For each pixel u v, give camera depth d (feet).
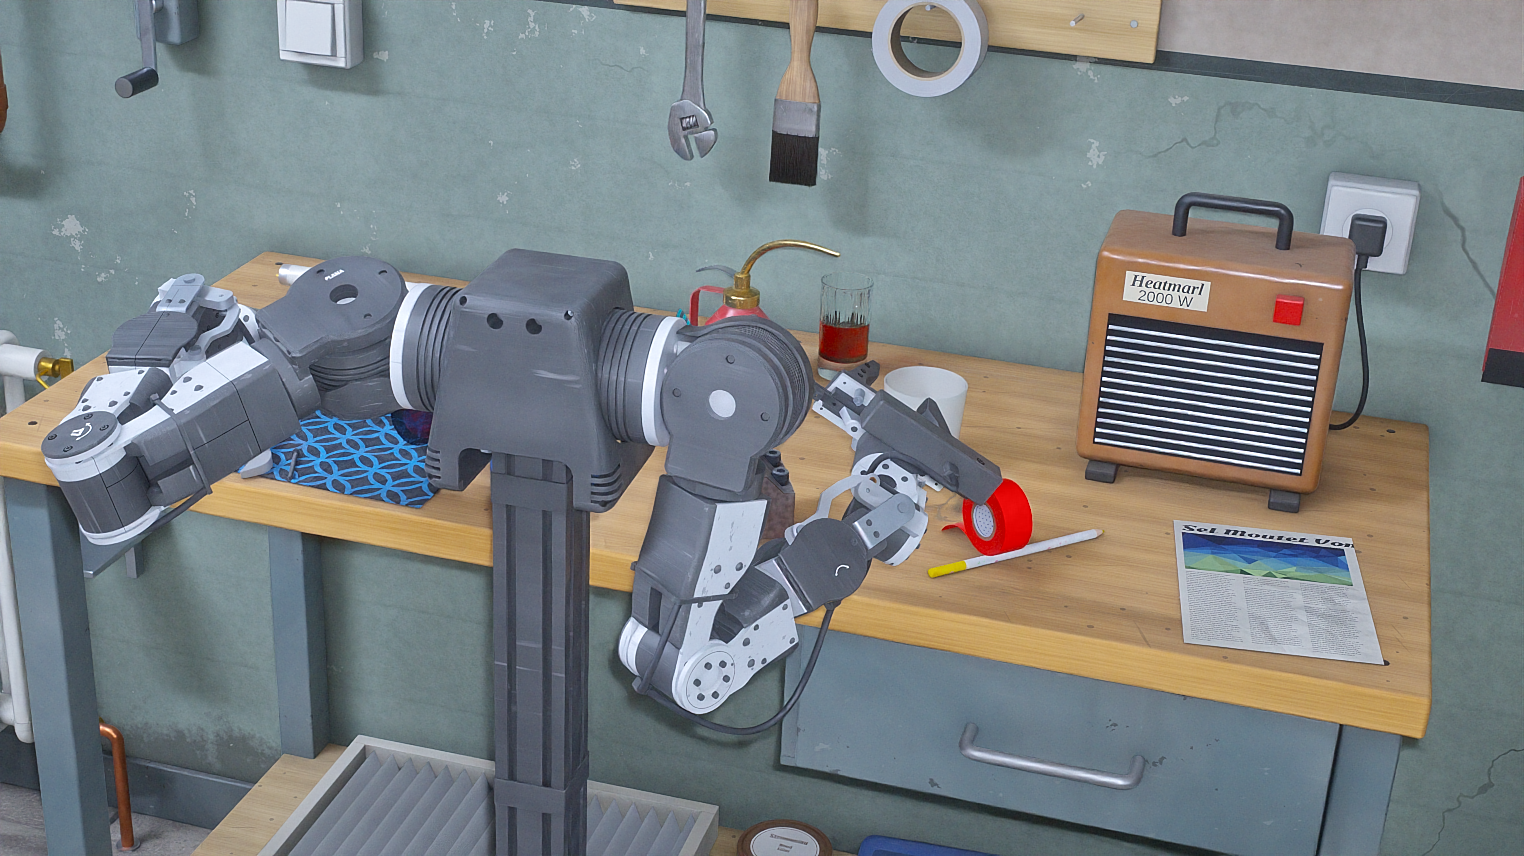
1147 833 6.037
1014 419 7.170
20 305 8.877
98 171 8.496
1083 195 7.342
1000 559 6.190
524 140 7.887
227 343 5.569
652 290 7.979
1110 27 7.032
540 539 5.235
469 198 8.052
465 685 8.986
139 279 8.647
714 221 7.791
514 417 4.999
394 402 5.193
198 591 9.211
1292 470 6.568
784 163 7.382
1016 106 7.286
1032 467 6.818
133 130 8.371
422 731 9.155
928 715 6.095
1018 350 7.642
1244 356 6.468
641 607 5.159
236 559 9.078
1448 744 7.762
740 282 7.135
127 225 8.559
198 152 8.323
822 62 7.427
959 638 5.918
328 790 8.409
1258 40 6.959
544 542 5.265
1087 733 5.964
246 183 8.315
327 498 6.388
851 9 7.266
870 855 7.671
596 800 8.481
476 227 8.093
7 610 9.021
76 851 7.391
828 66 7.426
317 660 8.996
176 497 4.965
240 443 5.019
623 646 5.255
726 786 8.796
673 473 4.967
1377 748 5.766
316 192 8.239
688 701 5.127
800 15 7.172
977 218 7.488
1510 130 6.839
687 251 7.872
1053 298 7.524
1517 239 6.726
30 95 8.447
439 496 6.434
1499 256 7.008
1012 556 6.211
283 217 8.328
